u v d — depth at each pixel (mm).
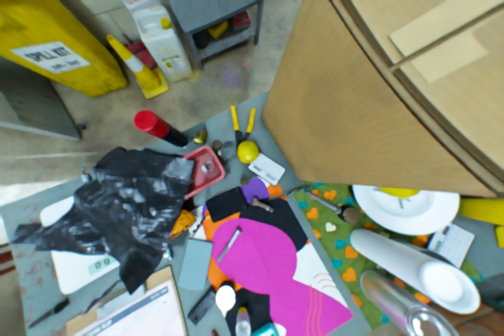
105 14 1187
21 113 1001
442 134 103
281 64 204
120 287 331
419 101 106
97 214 309
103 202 294
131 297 316
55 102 1231
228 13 1031
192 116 1293
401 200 345
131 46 1301
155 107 1299
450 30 107
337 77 142
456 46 105
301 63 172
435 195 338
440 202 335
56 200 355
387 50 107
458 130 98
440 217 329
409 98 107
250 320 325
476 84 102
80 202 315
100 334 317
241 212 356
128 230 284
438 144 107
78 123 1264
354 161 174
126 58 1025
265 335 311
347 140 167
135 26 1304
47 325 323
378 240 300
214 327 323
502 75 102
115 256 315
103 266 319
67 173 1204
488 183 100
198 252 332
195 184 361
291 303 331
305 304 331
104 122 1270
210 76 1353
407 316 269
